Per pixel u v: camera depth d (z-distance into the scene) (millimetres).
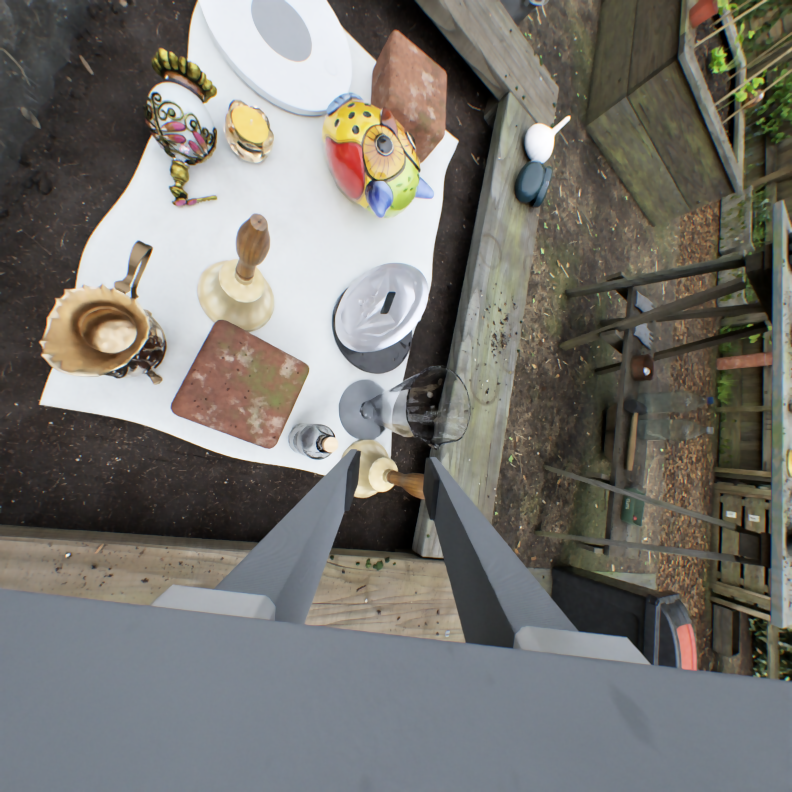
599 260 2013
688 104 1749
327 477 107
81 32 302
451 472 444
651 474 2326
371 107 370
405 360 492
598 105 1932
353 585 358
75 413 294
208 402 292
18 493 273
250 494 370
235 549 298
